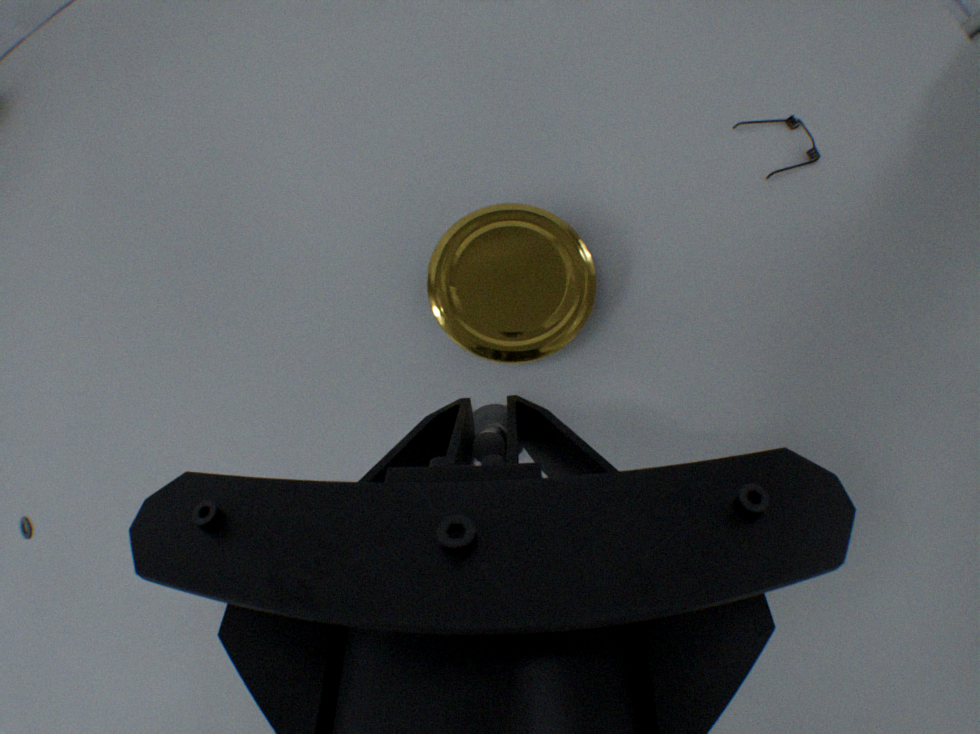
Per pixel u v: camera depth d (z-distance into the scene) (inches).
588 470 3.82
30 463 6.99
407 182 7.13
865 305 6.47
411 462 4.18
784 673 5.70
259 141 7.48
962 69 7.15
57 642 6.38
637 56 7.32
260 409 6.79
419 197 7.08
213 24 8.30
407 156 7.19
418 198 7.08
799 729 5.45
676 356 6.57
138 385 7.00
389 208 7.08
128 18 8.94
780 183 6.84
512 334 6.33
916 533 5.81
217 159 7.51
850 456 6.16
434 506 1.98
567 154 7.06
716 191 6.87
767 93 7.12
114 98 8.26
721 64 7.25
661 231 6.82
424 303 6.85
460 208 7.01
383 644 2.03
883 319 6.41
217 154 7.53
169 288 7.19
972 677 5.03
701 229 6.79
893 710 5.22
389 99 7.40
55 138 8.35
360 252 7.01
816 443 6.25
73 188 7.90
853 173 6.81
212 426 6.81
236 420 6.80
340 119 7.40
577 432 6.52
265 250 7.13
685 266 6.73
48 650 6.35
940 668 5.22
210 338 7.00
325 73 7.62
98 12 9.33
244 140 7.52
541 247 6.45
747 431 6.37
